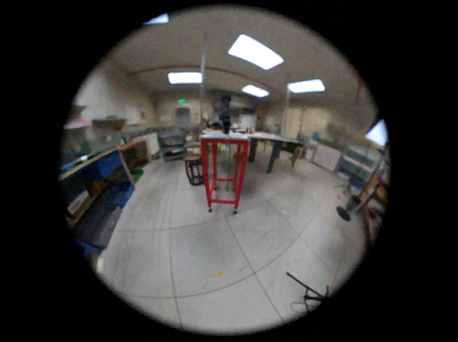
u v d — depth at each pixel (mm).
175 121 3443
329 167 1838
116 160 658
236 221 787
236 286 272
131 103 1227
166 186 1205
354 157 998
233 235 653
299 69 884
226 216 843
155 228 602
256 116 4720
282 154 3118
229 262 440
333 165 1682
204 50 633
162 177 1418
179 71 1479
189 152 2696
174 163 1994
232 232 680
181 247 509
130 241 387
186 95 3009
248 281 298
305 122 2592
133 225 539
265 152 3146
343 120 1086
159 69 1107
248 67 1443
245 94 3655
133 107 1353
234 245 568
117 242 306
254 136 1075
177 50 684
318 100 1669
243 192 1185
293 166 2036
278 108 3682
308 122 2460
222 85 2780
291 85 1714
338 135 1430
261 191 1199
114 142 934
